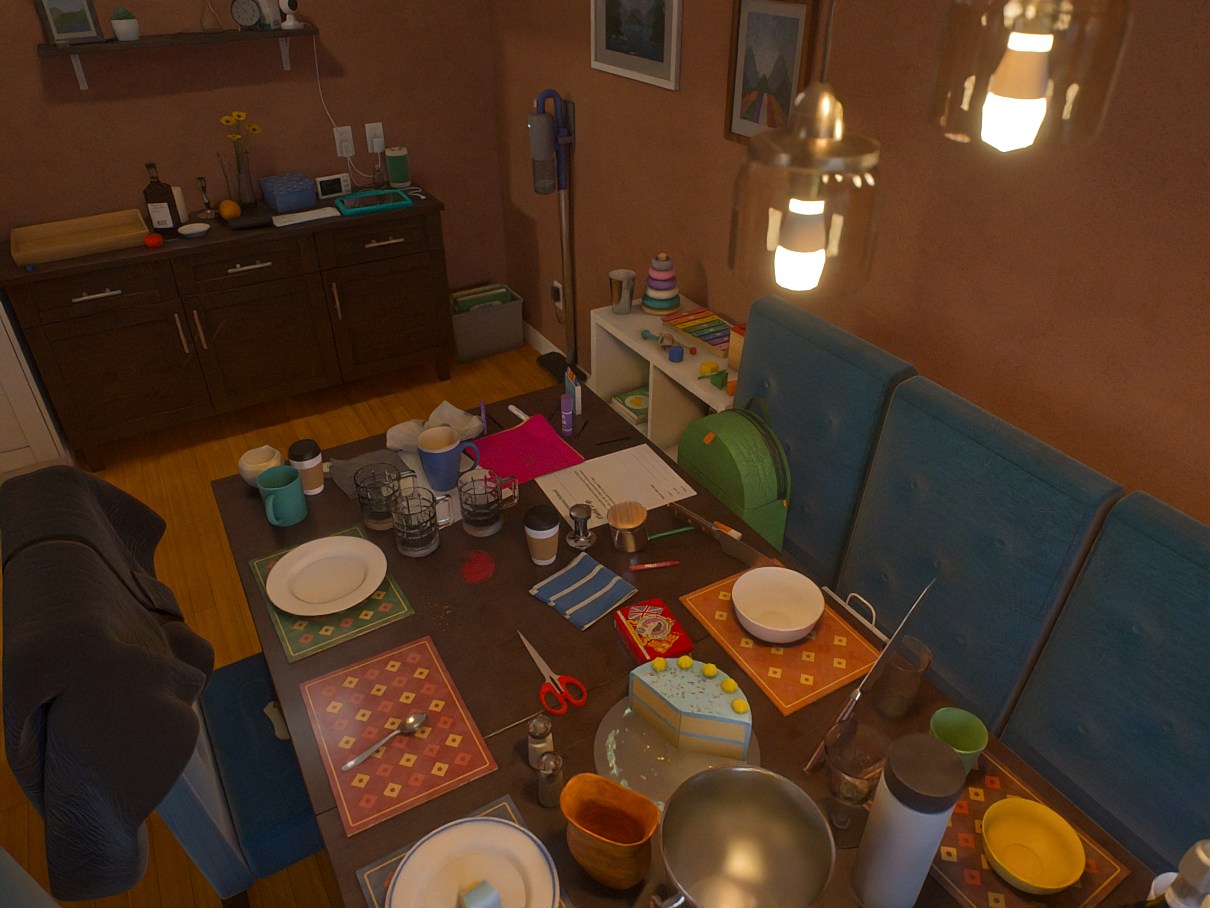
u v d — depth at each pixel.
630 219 2.887
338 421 3.388
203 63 2.969
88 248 2.753
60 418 2.891
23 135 2.797
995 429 1.454
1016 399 1.738
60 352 2.797
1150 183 1.385
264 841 1.380
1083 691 1.362
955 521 1.507
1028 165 1.567
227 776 1.470
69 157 2.896
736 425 1.766
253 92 3.097
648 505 1.674
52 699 1.050
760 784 0.938
